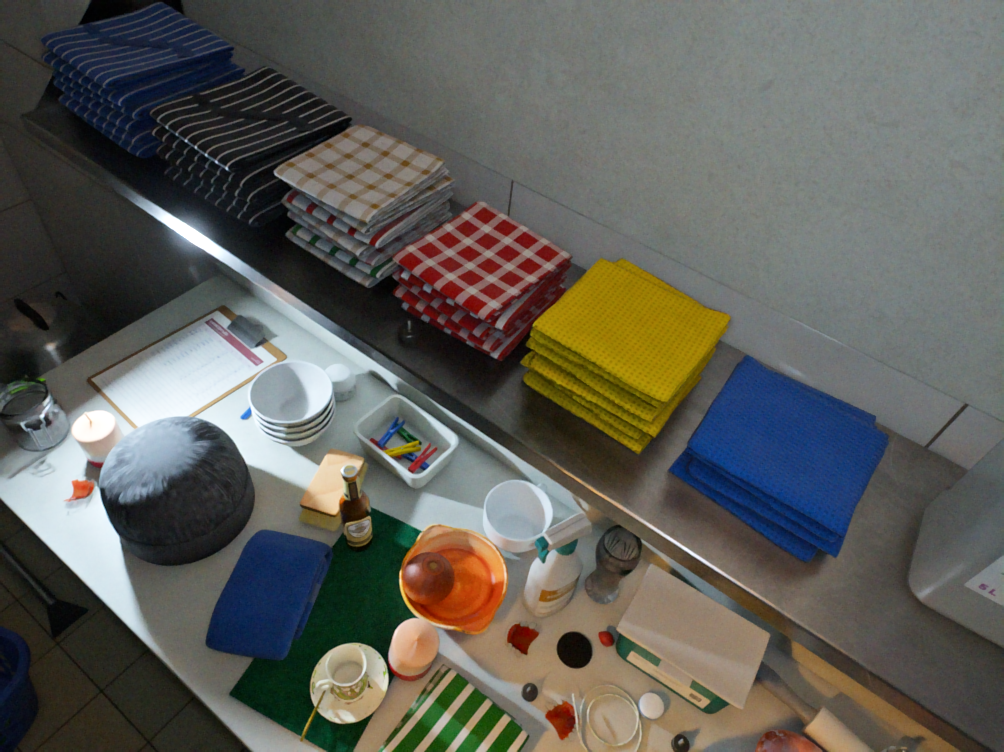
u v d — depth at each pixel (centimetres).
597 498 71.8
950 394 74.4
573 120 83.2
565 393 76.9
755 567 67.2
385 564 118.7
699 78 71.2
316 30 101.0
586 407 75.6
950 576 68.5
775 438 69.6
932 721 60.3
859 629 64.0
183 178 98.6
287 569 111.9
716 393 81.9
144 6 114.3
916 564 66.3
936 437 78.5
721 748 104.6
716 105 71.8
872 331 75.6
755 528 69.4
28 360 205.5
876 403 80.3
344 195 82.9
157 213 97.5
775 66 66.2
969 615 65.9
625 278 78.4
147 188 98.3
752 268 80.0
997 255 64.0
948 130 60.8
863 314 75.1
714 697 101.8
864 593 66.4
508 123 89.4
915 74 59.9
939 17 56.7
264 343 149.9
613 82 77.3
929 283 69.1
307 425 124.8
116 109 98.9
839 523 63.5
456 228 86.4
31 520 118.9
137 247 192.1
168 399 137.9
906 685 60.9
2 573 203.8
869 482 75.2
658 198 82.2
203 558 116.6
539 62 81.5
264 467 129.9
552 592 107.6
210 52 102.8
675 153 77.6
